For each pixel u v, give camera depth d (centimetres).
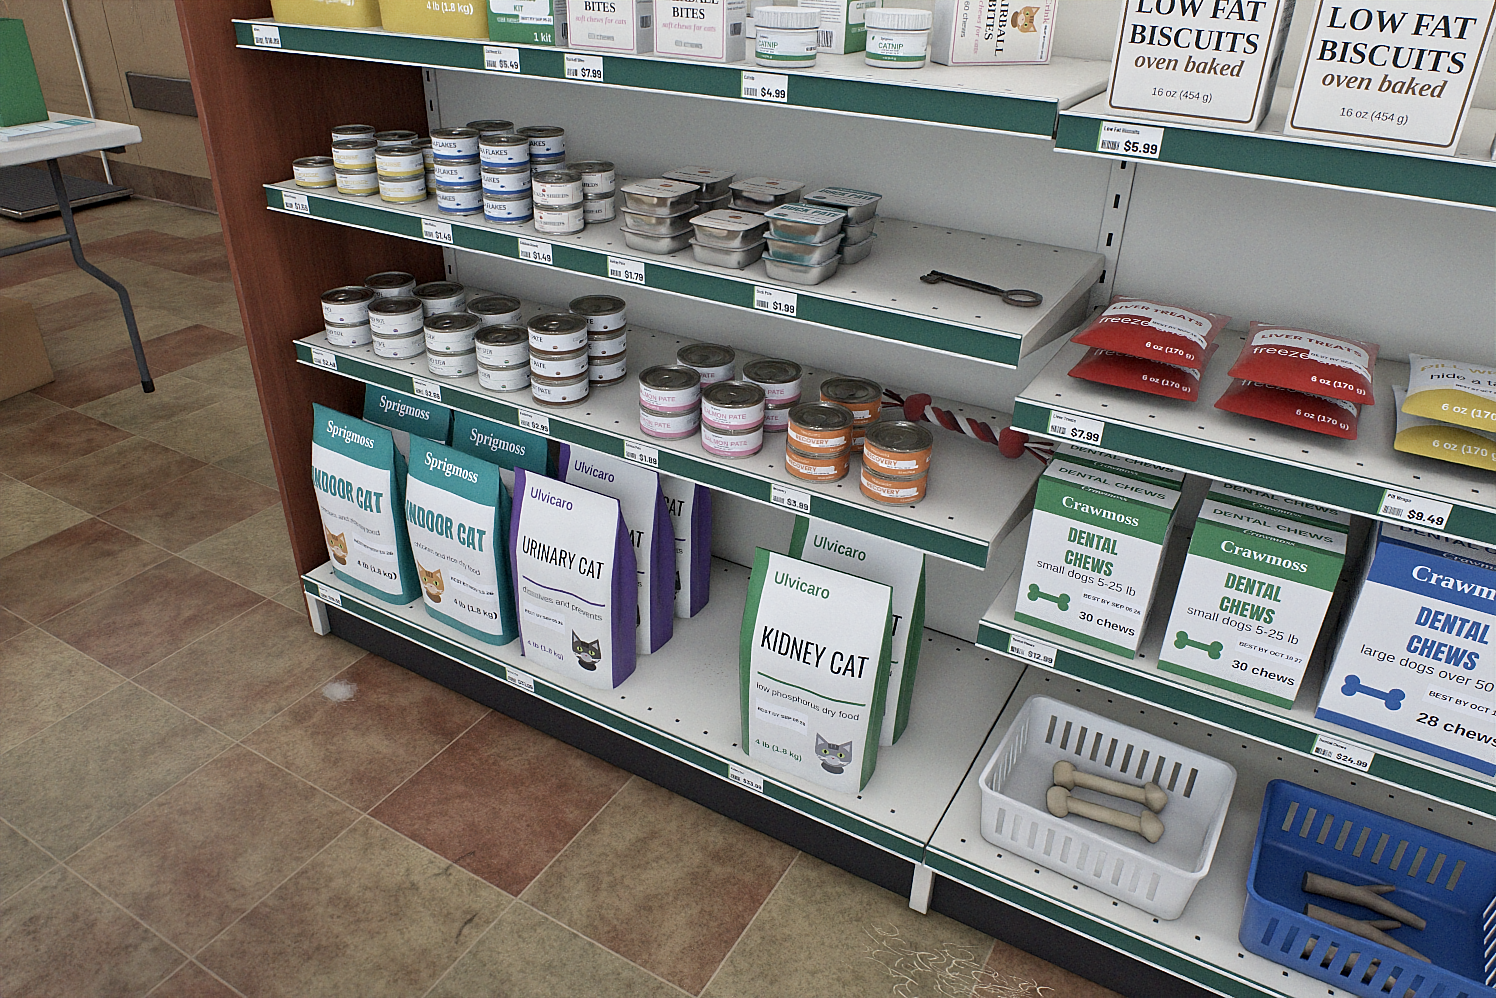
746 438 140.8
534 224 146.0
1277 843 139.9
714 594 189.2
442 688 187.6
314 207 159.4
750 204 135.2
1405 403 101.8
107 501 242.2
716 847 157.4
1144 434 109.1
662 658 172.8
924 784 149.1
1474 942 126.3
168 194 479.4
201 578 215.8
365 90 177.1
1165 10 93.6
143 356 291.3
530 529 160.0
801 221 121.4
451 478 165.6
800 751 147.0
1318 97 90.7
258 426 278.4
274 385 177.2
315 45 145.2
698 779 161.6
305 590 194.2
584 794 166.2
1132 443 110.2
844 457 136.2
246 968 137.0
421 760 171.8
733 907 147.9
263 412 178.1
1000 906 140.5
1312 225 126.3
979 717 161.8
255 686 186.7
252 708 181.6
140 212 465.6
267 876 150.3
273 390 177.3
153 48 442.5
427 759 172.0
